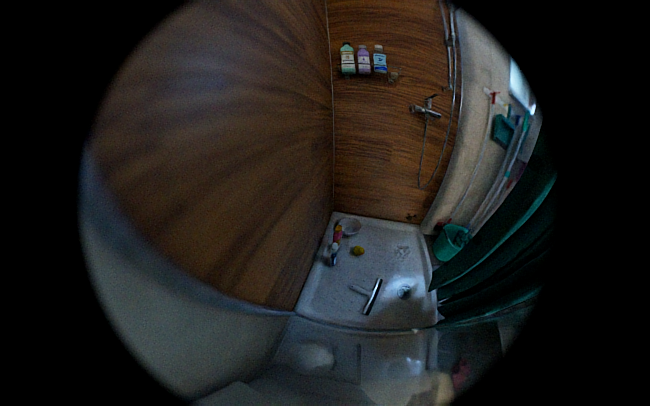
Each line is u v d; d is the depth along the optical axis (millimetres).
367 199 894
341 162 792
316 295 538
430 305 302
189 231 81
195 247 87
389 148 613
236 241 160
